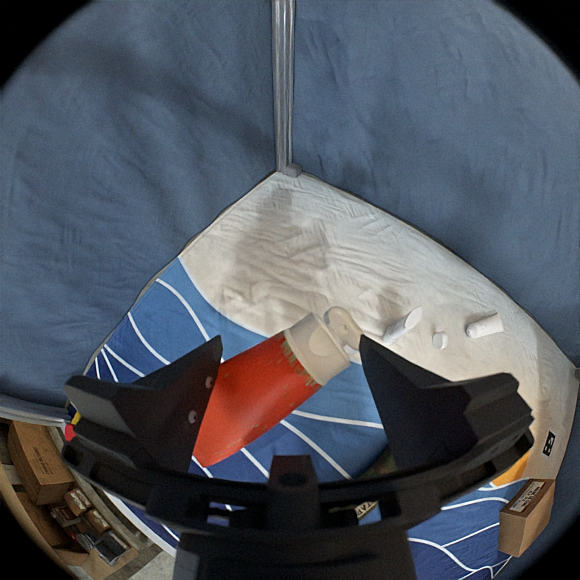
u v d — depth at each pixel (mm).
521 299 360
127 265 318
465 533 158
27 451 282
